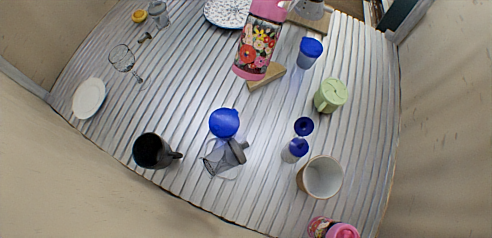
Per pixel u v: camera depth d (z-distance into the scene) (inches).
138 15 26.86
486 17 6.47
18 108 9.21
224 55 25.28
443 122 13.56
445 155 11.85
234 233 14.73
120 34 27.19
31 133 7.97
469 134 9.25
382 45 27.45
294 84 23.85
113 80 23.97
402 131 21.23
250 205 18.85
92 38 27.31
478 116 8.46
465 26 10.25
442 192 10.60
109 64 25.00
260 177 19.91
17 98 10.62
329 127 21.92
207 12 27.62
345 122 22.15
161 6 23.58
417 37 21.09
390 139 21.35
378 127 22.44
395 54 26.69
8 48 12.45
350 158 20.59
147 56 25.75
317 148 21.03
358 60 25.65
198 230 11.39
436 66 16.18
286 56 25.38
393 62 26.40
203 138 21.32
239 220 18.27
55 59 22.72
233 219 18.72
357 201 18.74
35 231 2.47
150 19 28.18
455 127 11.48
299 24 27.35
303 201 19.39
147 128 21.60
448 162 11.17
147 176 19.63
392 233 14.80
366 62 25.60
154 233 7.77
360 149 21.09
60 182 6.30
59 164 7.68
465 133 9.82
